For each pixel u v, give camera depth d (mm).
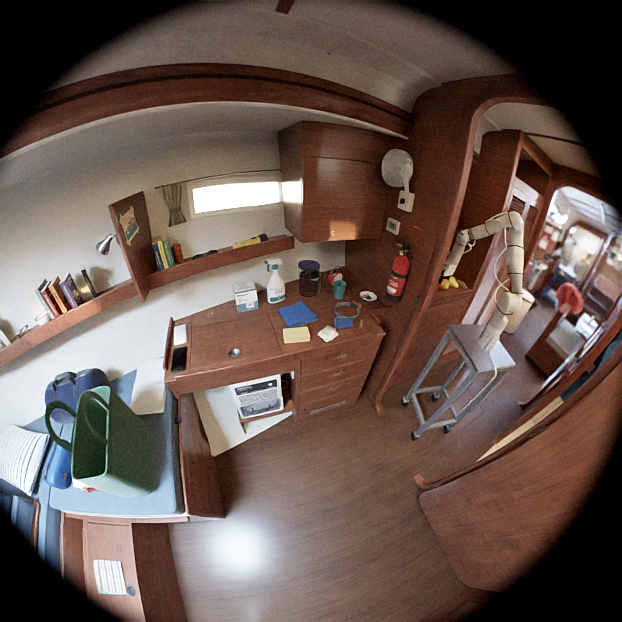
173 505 573
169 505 570
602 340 488
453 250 1052
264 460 1307
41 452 527
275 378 1119
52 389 646
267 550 854
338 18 203
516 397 1501
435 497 865
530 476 384
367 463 1274
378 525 945
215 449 1317
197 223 1023
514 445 515
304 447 1383
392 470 1217
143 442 691
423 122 611
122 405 649
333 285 1396
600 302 1791
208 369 901
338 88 470
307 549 862
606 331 490
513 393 1542
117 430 546
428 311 1215
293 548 868
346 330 1123
